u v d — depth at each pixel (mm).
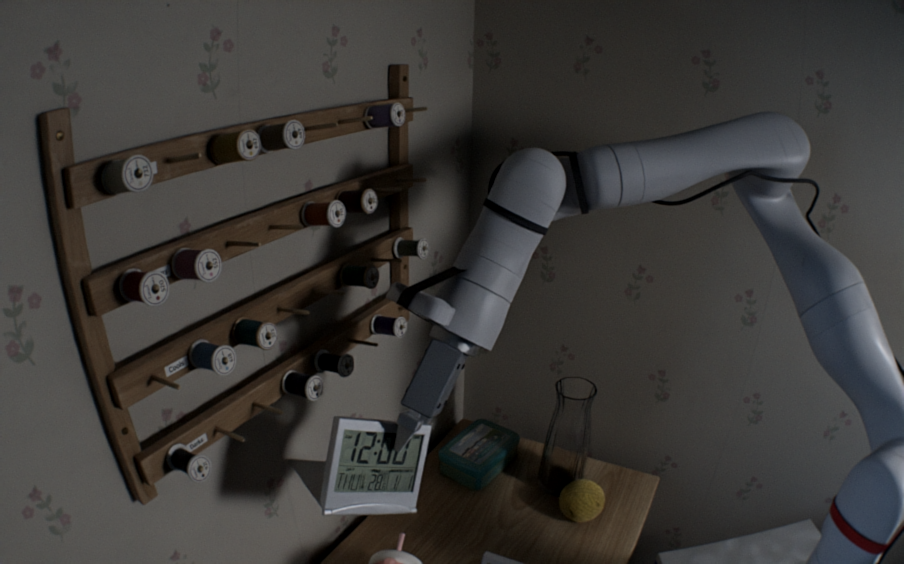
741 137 571
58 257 376
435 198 899
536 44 853
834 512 472
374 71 694
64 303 387
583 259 935
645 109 804
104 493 439
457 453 942
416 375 544
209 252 438
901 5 543
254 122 507
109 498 445
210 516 575
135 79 406
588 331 972
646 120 809
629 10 762
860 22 589
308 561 766
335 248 704
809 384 793
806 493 841
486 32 886
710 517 959
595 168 571
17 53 301
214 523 582
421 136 825
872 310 489
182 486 532
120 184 356
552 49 843
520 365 1065
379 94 715
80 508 413
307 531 753
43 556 370
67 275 374
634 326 926
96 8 351
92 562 423
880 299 693
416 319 922
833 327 501
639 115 812
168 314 492
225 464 589
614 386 980
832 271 515
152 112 431
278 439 668
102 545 436
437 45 809
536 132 904
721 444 906
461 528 841
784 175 575
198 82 467
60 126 338
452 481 946
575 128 869
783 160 561
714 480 932
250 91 526
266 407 558
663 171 573
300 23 561
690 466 950
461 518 862
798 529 729
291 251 633
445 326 548
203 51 462
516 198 552
